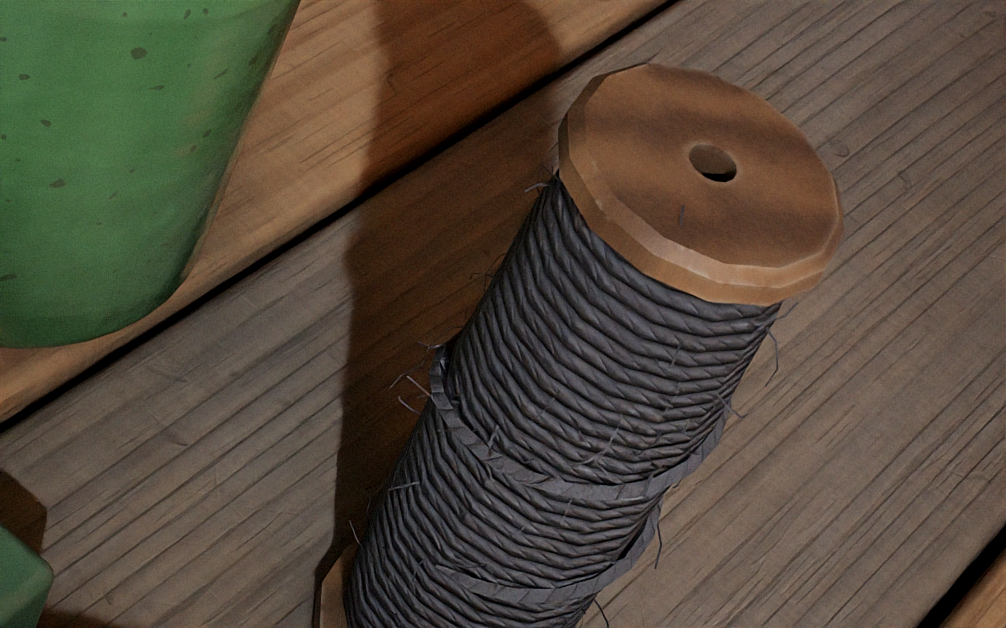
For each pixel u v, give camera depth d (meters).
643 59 0.586
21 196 0.418
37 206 0.420
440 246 0.515
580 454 0.370
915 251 0.574
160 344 0.467
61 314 0.445
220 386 0.465
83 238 0.430
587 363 0.358
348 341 0.486
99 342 0.464
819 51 0.616
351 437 0.469
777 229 0.349
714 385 0.364
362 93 0.539
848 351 0.540
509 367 0.369
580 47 0.586
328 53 0.544
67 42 0.393
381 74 0.546
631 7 0.601
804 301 0.547
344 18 0.554
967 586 0.716
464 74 0.557
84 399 0.451
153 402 0.456
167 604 0.426
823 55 0.615
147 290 0.456
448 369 0.391
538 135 0.552
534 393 0.366
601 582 0.396
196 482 0.447
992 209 0.597
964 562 0.511
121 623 0.420
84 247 0.432
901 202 0.585
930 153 0.603
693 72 0.367
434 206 0.522
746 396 0.518
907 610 0.493
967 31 0.647
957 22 0.649
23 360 0.452
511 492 0.380
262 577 0.438
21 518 0.427
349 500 0.458
